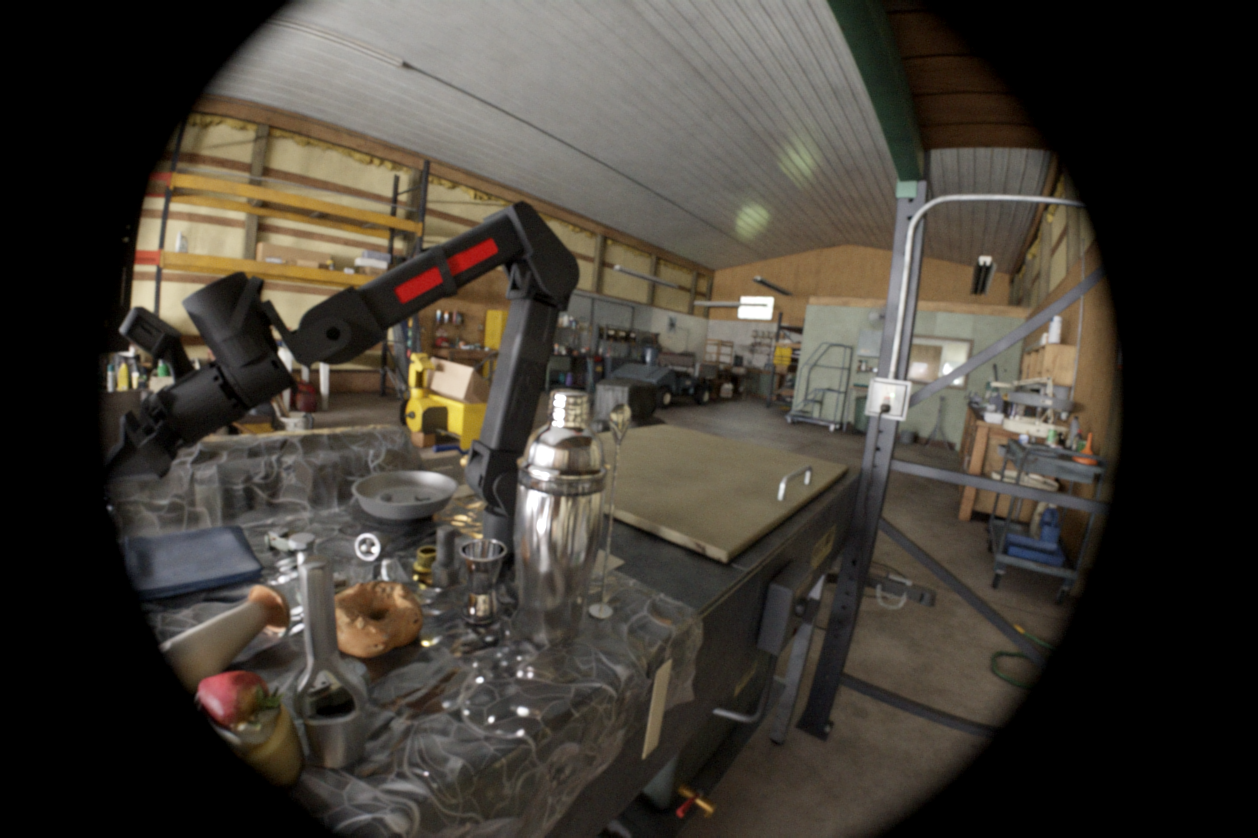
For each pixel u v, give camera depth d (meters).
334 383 6.990
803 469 0.943
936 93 0.846
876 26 0.592
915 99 0.884
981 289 6.294
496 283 8.897
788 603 0.663
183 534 0.469
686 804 0.810
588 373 10.849
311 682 0.236
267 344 0.372
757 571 0.632
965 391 7.344
